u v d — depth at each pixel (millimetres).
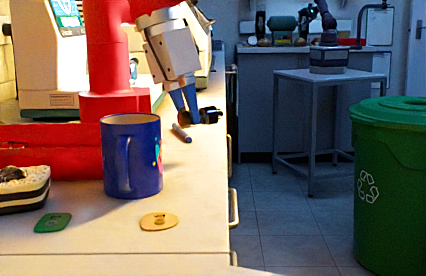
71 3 1230
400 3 4068
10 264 480
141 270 465
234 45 4159
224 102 1355
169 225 558
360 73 3228
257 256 2374
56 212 606
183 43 763
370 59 3626
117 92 944
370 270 2216
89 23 919
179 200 639
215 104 1326
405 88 4083
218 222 570
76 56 1222
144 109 945
